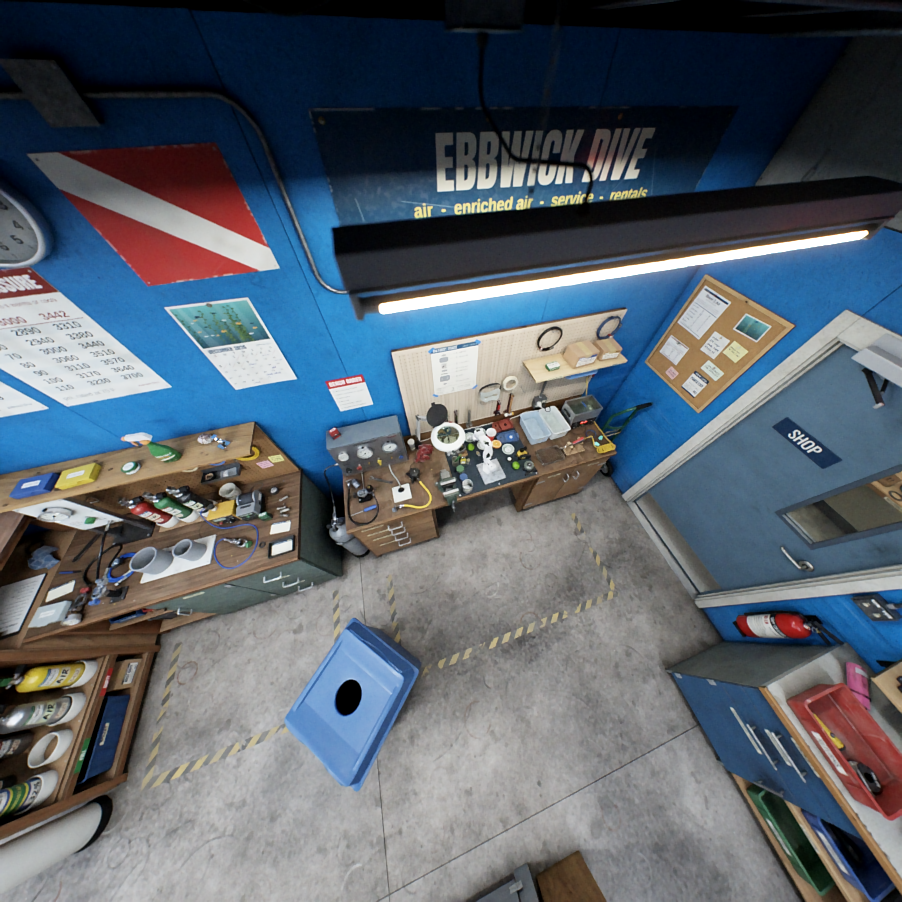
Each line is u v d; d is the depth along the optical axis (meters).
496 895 1.500
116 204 0.864
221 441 1.517
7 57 0.647
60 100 0.685
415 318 1.473
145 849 1.646
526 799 1.773
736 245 0.578
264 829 1.693
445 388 1.919
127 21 0.657
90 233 0.896
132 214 0.890
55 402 1.258
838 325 1.295
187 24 0.681
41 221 0.833
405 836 1.684
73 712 1.672
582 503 2.943
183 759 1.855
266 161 0.891
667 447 2.336
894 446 1.281
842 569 1.544
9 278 0.917
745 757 1.640
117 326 1.108
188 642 2.218
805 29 0.871
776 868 1.634
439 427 1.573
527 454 2.173
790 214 0.547
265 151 0.861
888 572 1.336
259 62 0.751
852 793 1.207
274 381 1.504
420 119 0.920
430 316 1.491
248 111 0.796
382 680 1.489
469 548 2.663
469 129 0.974
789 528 1.730
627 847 1.670
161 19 0.667
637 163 1.217
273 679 2.095
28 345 1.068
